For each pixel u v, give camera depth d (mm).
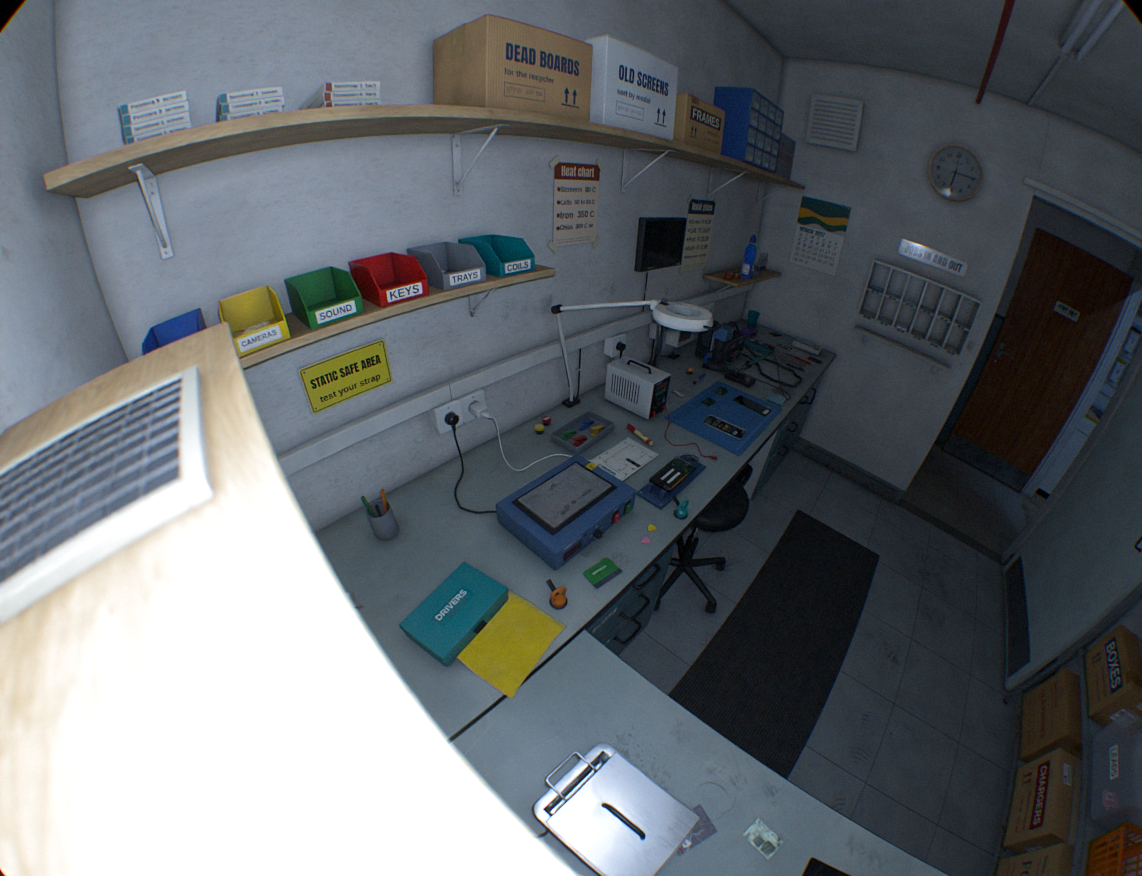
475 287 814
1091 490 1089
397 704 66
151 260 452
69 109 208
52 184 184
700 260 1823
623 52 717
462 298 1023
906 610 1612
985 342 2296
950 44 732
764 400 1648
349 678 69
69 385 252
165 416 130
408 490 1134
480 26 504
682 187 1465
